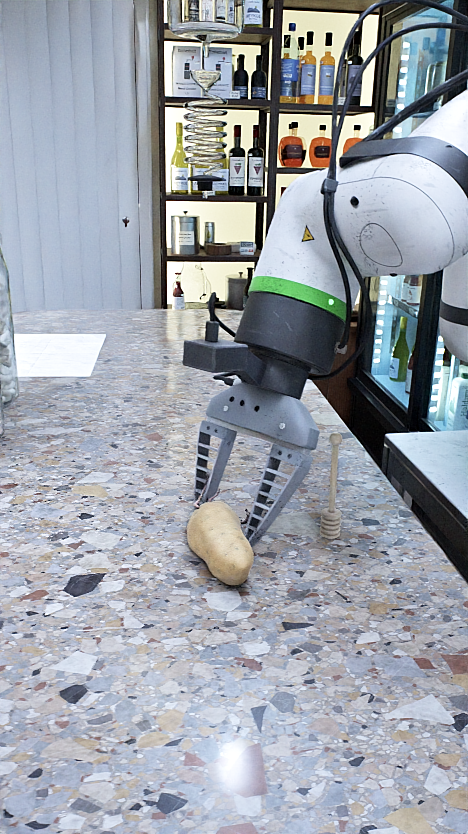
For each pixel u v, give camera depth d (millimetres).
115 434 945
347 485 814
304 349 643
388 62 2825
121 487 795
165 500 768
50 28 3120
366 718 475
